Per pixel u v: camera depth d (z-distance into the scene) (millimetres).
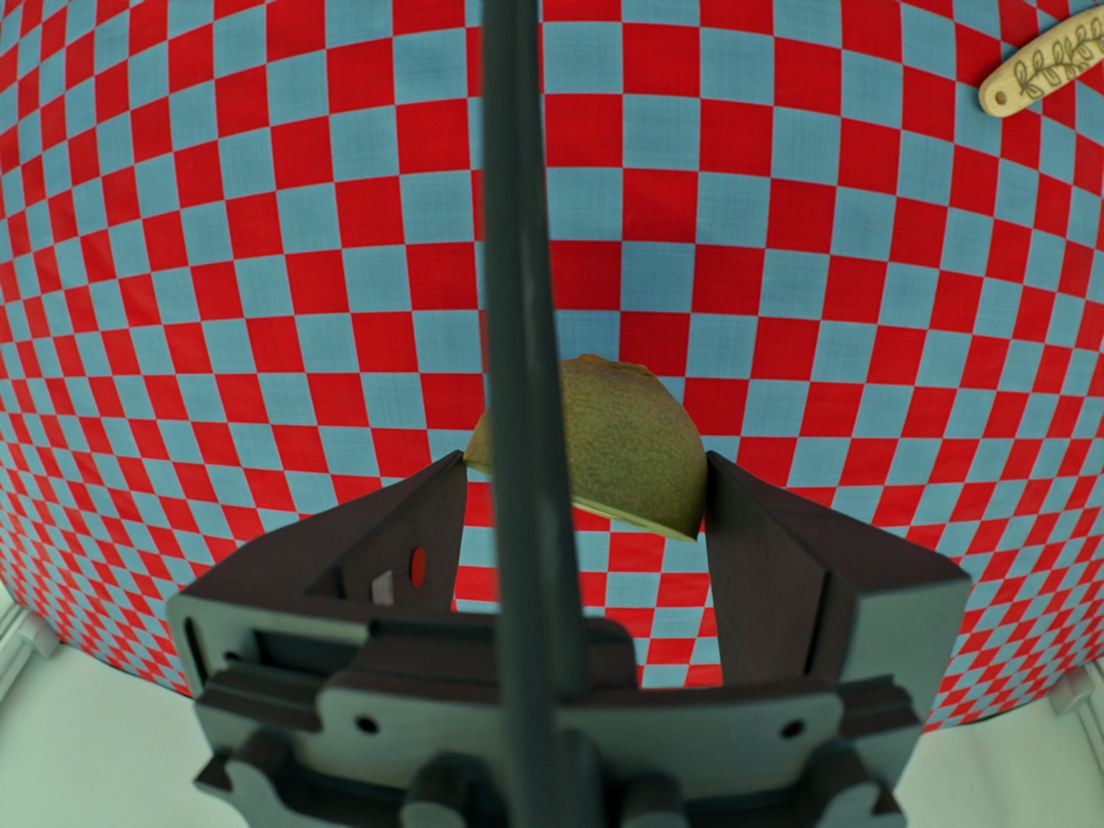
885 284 192
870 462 231
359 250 203
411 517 99
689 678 315
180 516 286
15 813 223
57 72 158
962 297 189
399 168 187
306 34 161
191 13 153
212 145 183
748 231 189
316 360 228
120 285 215
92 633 397
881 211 178
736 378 217
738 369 215
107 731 357
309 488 263
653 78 166
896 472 233
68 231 201
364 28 161
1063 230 164
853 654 61
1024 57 122
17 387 254
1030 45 121
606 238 195
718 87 165
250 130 180
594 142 179
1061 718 319
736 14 150
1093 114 132
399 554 93
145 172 188
